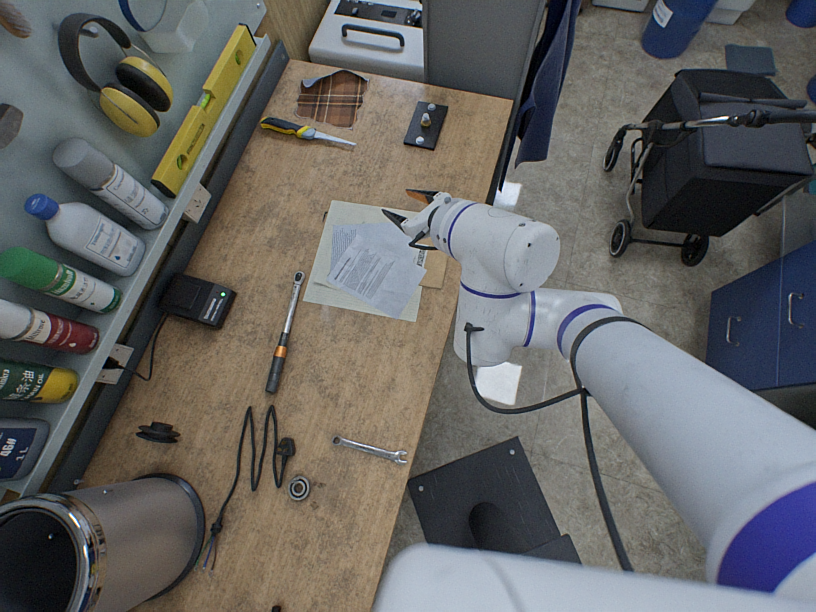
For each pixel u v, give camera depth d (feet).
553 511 5.120
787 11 7.292
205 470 2.826
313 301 3.164
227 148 3.437
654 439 0.939
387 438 2.818
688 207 4.665
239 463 2.811
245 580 2.603
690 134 4.269
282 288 3.216
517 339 1.994
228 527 2.705
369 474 2.753
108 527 2.015
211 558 2.654
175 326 3.171
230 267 3.301
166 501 2.502
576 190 6.507
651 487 5.137
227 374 3.027
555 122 6.936
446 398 5.628
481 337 2.005
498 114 3.608
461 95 3.699
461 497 5.197
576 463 5.275
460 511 5.148
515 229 1.690
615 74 7.172
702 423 0.842
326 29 4.237
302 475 2.777
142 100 2.264
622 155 6.655
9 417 2.130
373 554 2.604
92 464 2.885
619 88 7.074
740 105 4.196
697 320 5.750
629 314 5.836
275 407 2.931
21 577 2.145
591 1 7.740
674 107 4.882
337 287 3.183
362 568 2.584
